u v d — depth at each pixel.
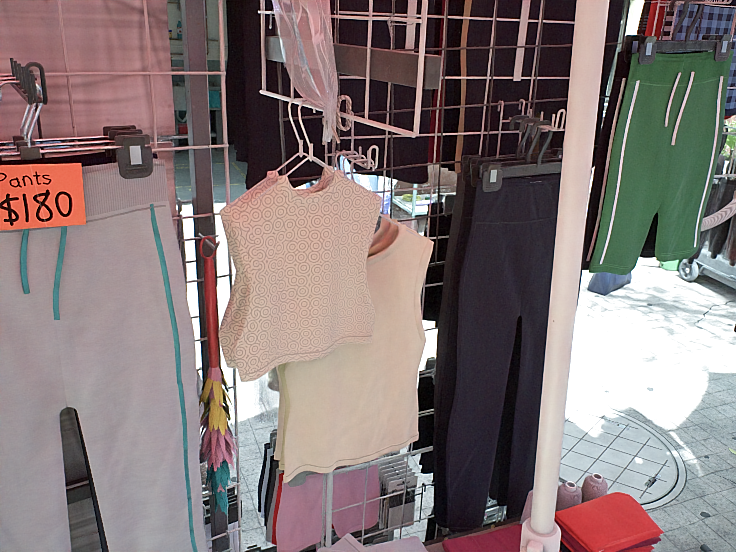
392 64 0.742
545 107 1.318
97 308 0.818
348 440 1.242
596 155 1.422
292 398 1.158
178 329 0.883
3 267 0.742
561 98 1.283
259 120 1.092
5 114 0.841
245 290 0.974
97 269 0.802
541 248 1.265
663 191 1.377
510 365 1.388
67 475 1.052
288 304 0.987
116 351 0.846
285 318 0.993
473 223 1.177
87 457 0.917
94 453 0.877
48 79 0.854
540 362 1.376
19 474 0.829
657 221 1.455
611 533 1.207
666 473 2.938
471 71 1.228
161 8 0.896
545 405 0.695
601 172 1.344
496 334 1.294
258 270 0.926
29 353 0.791
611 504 1.282
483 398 1.340
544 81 1.296
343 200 0.976
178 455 0.943
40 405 0.815
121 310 0.834
